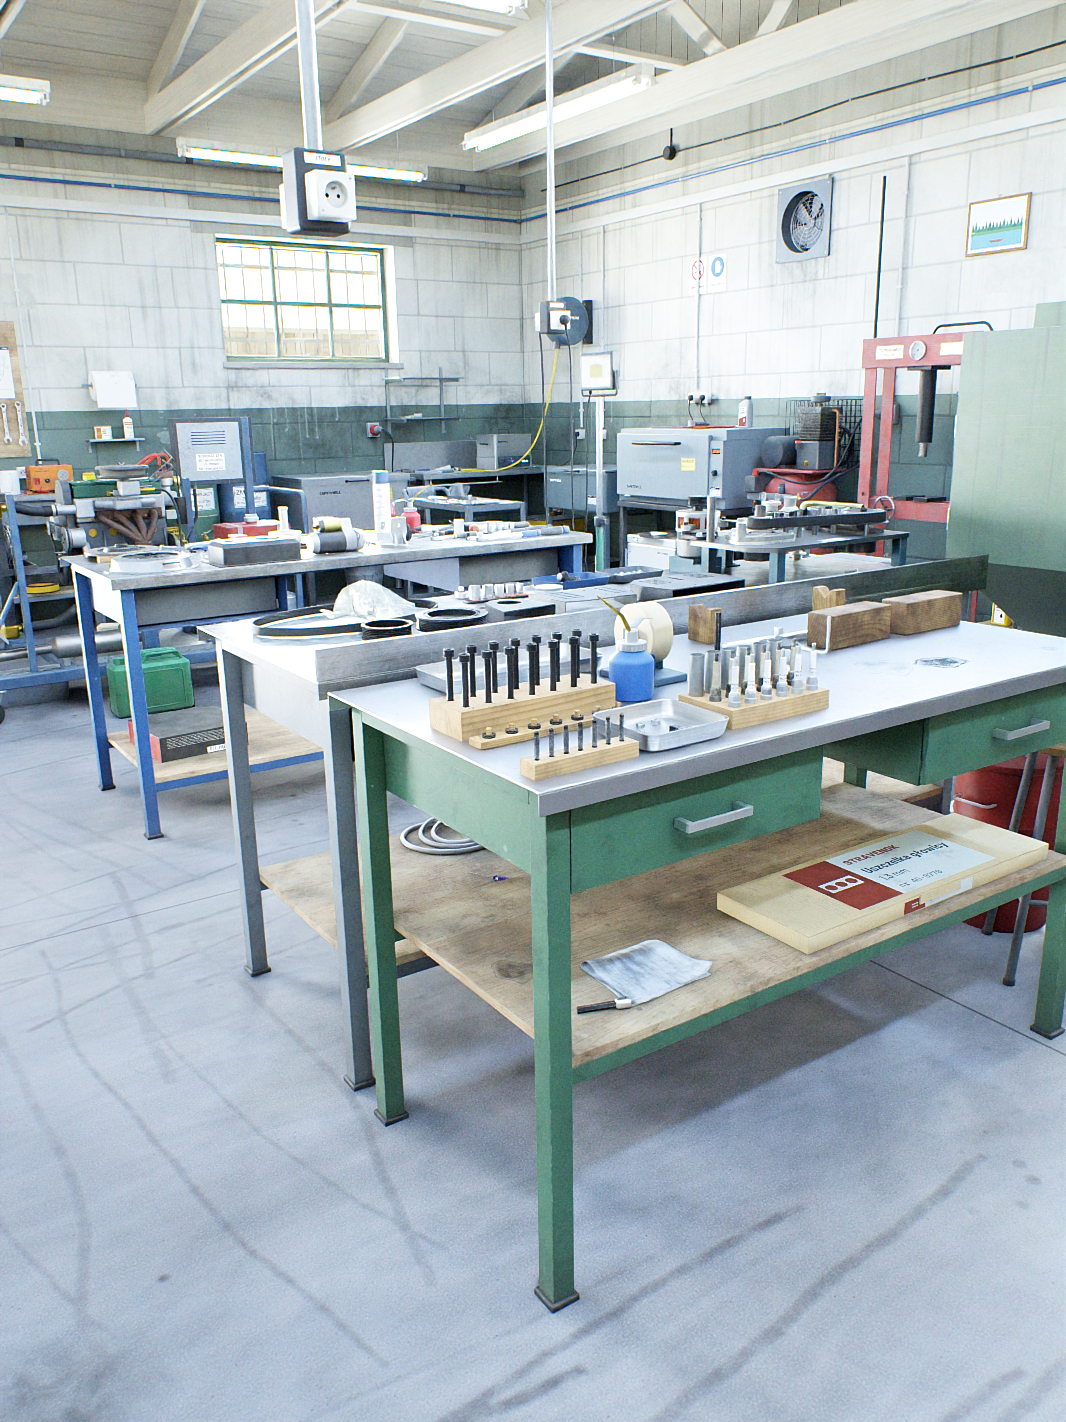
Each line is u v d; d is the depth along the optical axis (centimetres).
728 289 687.8
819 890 206.8
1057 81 497.4
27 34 627.6
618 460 708.1
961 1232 184.5
